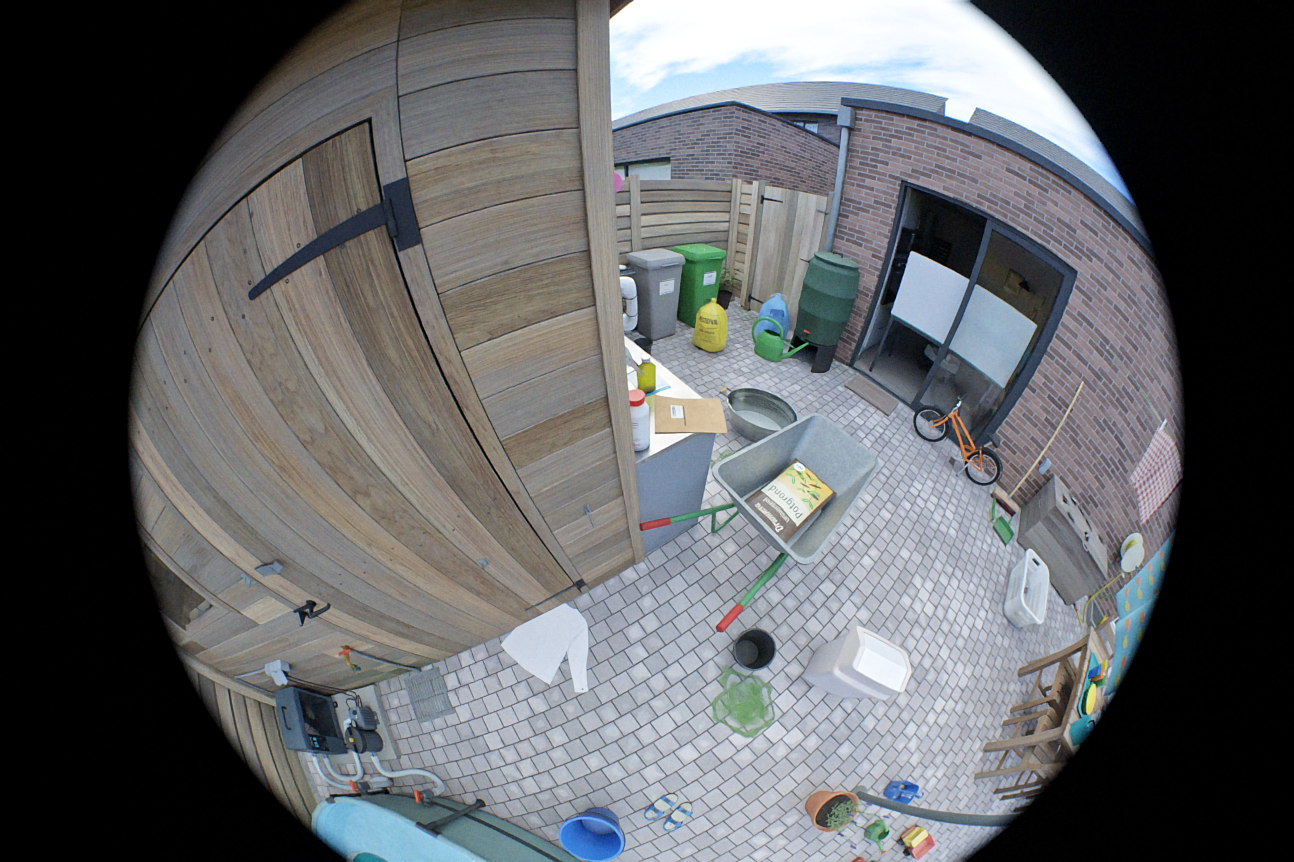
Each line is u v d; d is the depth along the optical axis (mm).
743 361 3207
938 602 1303
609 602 1534
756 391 2502
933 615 1252
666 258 2825
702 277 3247
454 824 354
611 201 493
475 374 566
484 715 1008
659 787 810
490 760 820
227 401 188
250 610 289
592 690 1184
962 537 1592
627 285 1175
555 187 430
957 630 1123
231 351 169
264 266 168
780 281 3489
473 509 762
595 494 1058
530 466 806
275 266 186
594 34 230
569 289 579
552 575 1235
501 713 1033
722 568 1670
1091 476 798
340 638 646
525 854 340
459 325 488
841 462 1566
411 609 822
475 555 872
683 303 3644
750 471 1592
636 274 3069
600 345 707
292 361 287
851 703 1015
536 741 951
